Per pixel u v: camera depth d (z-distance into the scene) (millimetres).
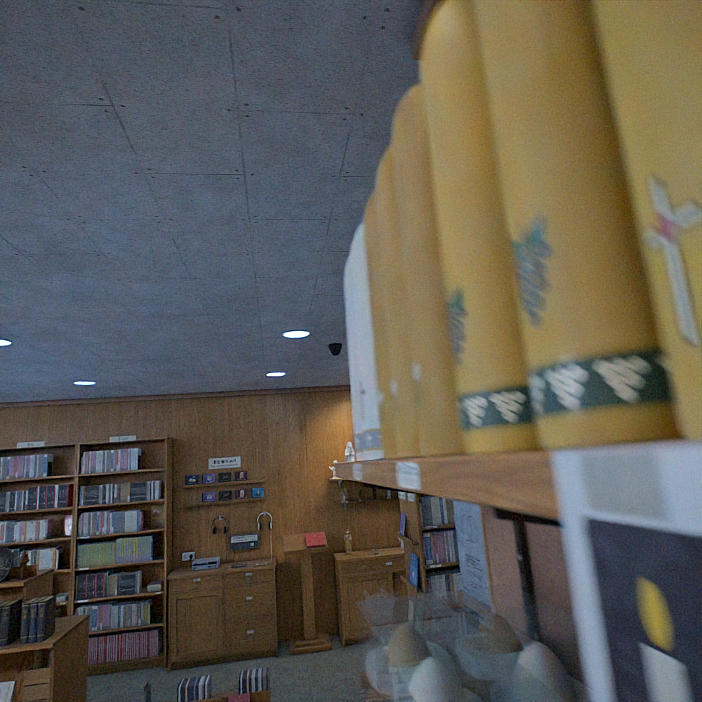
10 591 3186
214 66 1155
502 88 248
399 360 473
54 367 4067
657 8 151
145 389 5431
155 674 4855
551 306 216
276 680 4515
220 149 1456
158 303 2729
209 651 4978
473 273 304
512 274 295
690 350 143
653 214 155
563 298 212
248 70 1174
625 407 192
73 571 5079
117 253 2082
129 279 2367
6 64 1107
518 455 215
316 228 1992
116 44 1077
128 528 5263
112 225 1848
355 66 1186
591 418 199
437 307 387
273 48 1118
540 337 221
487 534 888
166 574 5203
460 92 326
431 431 379
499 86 250
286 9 1024
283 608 5572
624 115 168
